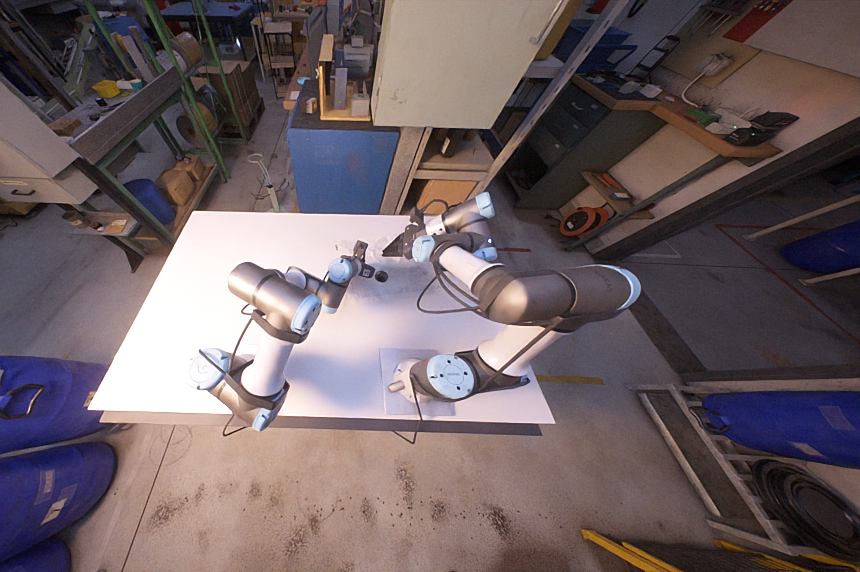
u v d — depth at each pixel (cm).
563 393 128.9
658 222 146.4
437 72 58.2
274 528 99.2
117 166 129.0
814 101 100.2
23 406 72.9
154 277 170.4
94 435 117.1
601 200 179.8
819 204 220.7
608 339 146.2
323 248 81.9
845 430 76.5
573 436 117.9
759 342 145.7
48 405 79.0
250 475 108.8
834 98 96.1
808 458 85.2
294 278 46.5
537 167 226.0
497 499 104.7
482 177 107.4
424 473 109.6
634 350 142.4
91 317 152.6
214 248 81.7
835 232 164.8
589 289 23.8
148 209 152.9
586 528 99.7
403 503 103.8
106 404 54.7
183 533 98.3
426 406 53.8
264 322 32.2
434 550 96.0
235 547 96.1
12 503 72.5
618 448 115.3
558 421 121.5
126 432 117.9
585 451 114.6
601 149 161.4
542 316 24.7
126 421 53.1
